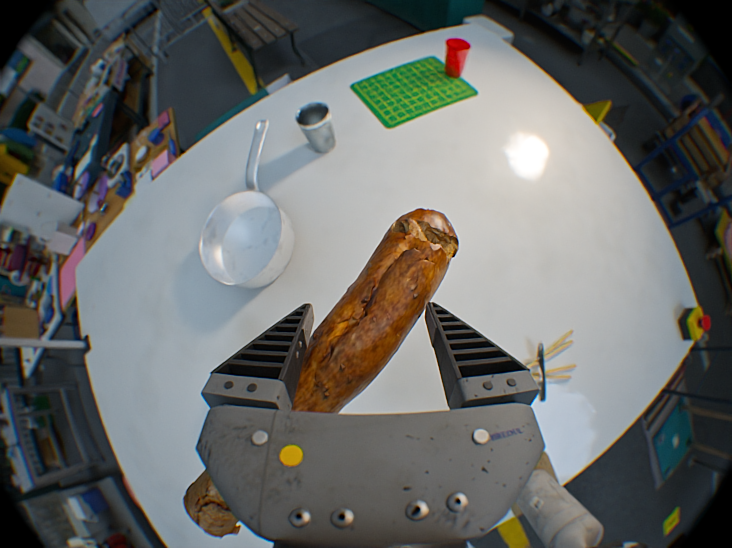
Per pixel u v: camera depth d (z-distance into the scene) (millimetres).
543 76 544
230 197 499
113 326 586
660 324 381
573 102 516
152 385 531
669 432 853
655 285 401
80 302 638
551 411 404
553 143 502
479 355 119
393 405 455
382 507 55
